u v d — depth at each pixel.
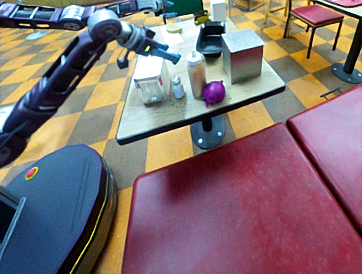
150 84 0.479
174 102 0.510
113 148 0.951
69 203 0.569
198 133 1.009
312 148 0.557
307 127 0.629
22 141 0.270
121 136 0.414
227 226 0.402
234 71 0.546
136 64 0.702
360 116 0.642
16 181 0.633
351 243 0.354
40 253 0.458
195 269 0.341
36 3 3.545
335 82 1.291
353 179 0.464
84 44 0.306
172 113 0.473
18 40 2.418
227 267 0.341
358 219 0.390
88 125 1.096
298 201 0.434
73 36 2.438
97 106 1.245
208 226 0.404
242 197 0.454
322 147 0.556
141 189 0.485
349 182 0.459
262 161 0.537
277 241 0.370
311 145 0.566
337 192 0.446
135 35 0.389
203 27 0.869
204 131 1.009
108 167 0.782
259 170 0.513
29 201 0.574
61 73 0.291
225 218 0.416
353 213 0.402
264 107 1.156
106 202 0.627
